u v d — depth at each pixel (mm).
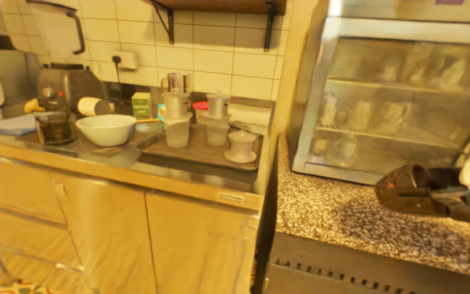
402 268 427
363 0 417
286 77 883
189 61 939
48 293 966
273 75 883
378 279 453
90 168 485
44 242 727
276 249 485
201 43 897
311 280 498
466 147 480
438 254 381
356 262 448
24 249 783
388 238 407
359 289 475
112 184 540
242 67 898
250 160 537
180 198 509
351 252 440
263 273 604
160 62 971
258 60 873
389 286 457
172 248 582
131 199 539
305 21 790
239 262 542
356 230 421
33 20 1031
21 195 645
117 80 1059
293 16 792
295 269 499
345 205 496
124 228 594
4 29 938
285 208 467
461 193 199
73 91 828
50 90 808
